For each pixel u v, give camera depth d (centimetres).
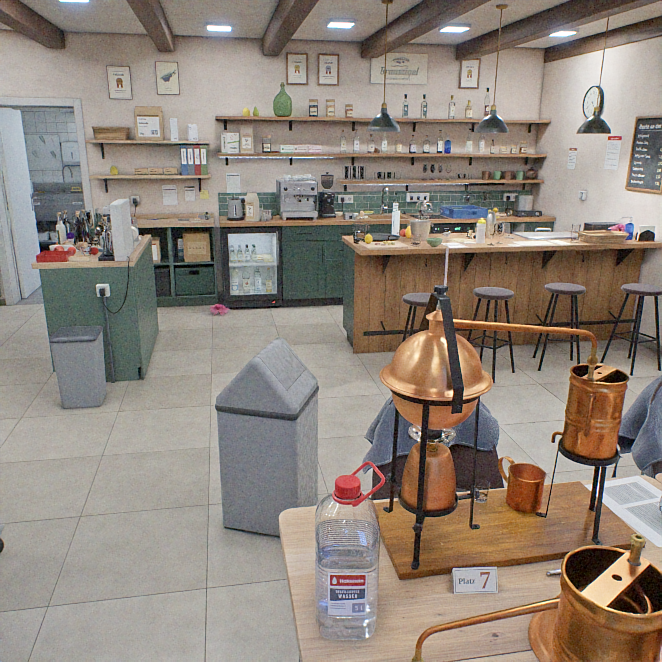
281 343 278.7
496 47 570.3
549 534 155.0
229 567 257.9
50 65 598.5
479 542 151.7
